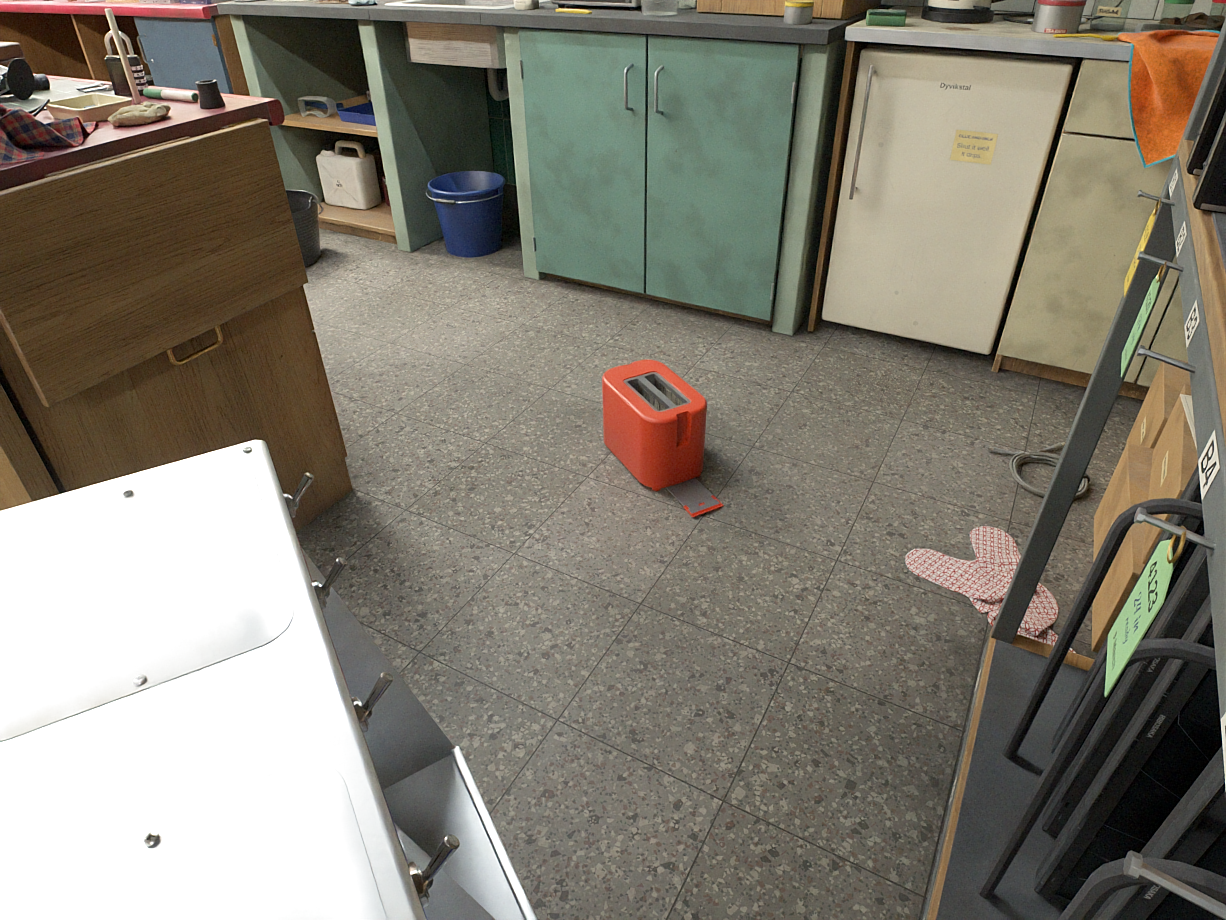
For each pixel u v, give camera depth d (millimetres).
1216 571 355
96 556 417
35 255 1052
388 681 362
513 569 1589
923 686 1334
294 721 331
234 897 270
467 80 3045
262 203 1344
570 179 2485
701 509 1721
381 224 3142
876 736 1256
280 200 1375
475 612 1494
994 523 1677
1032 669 1273
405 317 2565
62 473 1209
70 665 356
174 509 449
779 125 2073
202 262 1276
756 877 1077
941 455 1884
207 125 1250
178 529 434
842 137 2102
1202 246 599
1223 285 528
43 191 1039
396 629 1462
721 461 1880
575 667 1383
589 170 2433
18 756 317
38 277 1063
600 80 2259
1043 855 1022
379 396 2156
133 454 1306
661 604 1503
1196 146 716
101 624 376
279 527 435
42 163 1056
